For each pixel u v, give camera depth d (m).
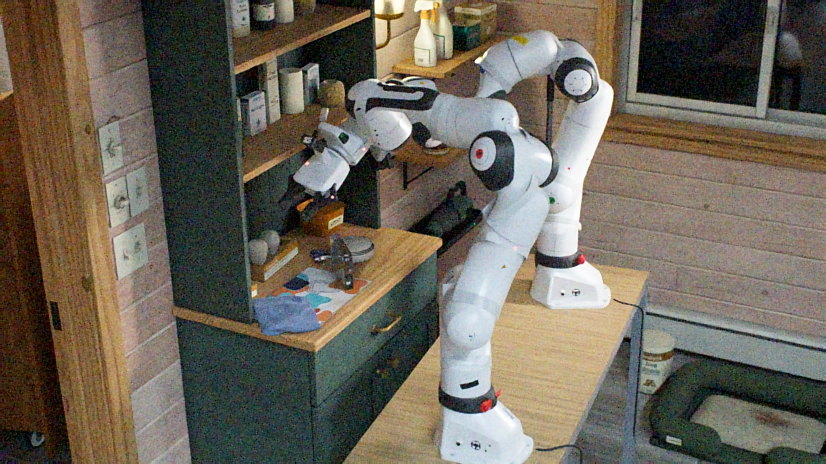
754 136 4.143
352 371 3.104
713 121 4.259
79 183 2.652
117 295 2.862
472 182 4.746
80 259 2.740
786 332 4.333
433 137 2.506
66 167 2.646
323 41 3.354
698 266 4.432
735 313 4.431
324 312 3.015
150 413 3.070
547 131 4.385
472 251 2.381
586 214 4.578
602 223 4.560
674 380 4.146
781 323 4.357
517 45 2.869
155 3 2.722
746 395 4.178
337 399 3.056
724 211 4.299
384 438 2.592
